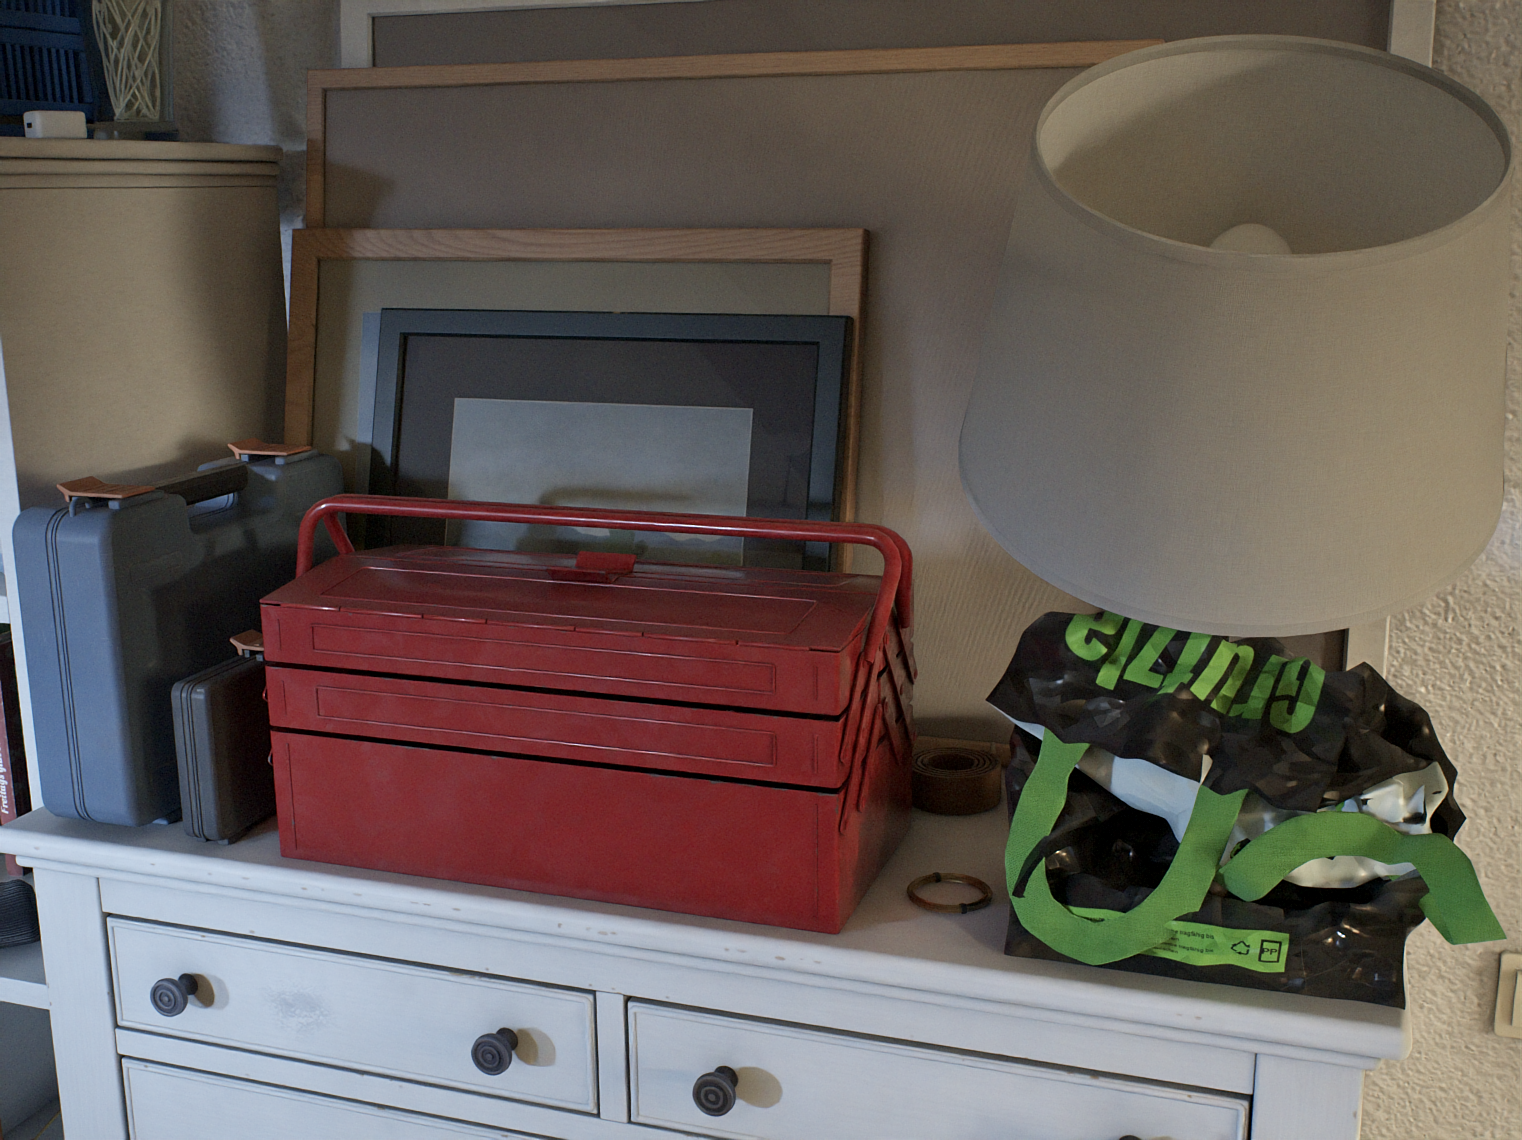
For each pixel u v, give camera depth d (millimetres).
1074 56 1388
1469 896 992
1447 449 1042
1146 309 996
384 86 1600
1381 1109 1553
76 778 1312
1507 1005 1487
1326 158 1214
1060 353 1058
